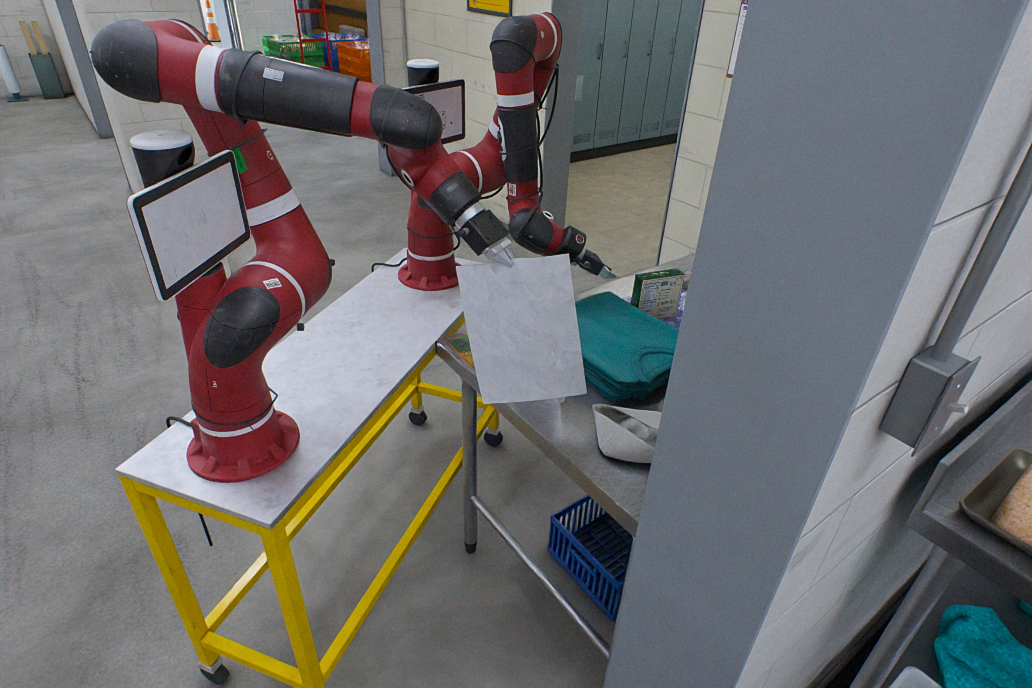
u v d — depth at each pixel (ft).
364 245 12.688
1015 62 1.544
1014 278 2.612
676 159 9.554
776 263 2.030
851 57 1.661
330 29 41.954
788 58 1.798
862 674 3.961
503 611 5.803
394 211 14.359
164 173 2.932
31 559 6.092
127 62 2.743
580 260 4.966
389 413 7.147
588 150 18.355
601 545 6.463
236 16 25.686
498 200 13.909
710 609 2.840
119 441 7.548
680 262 6.486
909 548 4.566
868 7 1.593
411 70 5.075
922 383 2.197
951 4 1.452
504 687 5.207
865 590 4.199
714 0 8.261
